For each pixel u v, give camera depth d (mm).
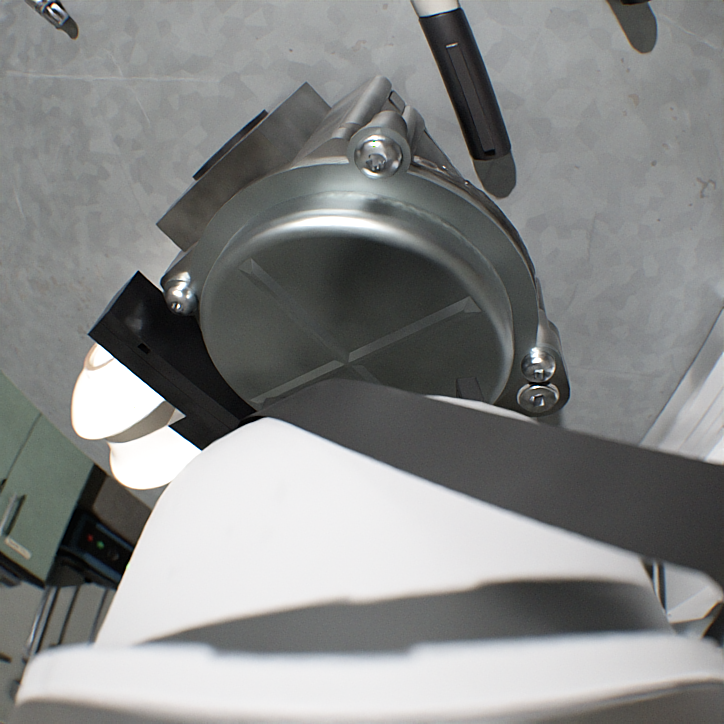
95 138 168
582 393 225
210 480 59
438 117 148
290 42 135
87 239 209
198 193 119
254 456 60
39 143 171
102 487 1773
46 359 289
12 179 186
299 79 145
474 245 108
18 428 1383
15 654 1453
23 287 241
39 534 1349
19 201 196
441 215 106
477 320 109
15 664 1426
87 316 249
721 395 186
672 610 206
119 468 210
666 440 215
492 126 134
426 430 54
